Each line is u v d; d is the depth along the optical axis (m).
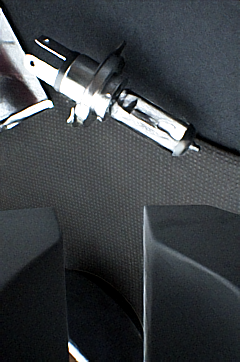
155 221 0.098
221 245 0.084
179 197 0.335
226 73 0.286
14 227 0.096
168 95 0.310
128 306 0.395
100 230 0.386
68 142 0.364
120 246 0.382
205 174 0.316
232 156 0.299
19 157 0.396
